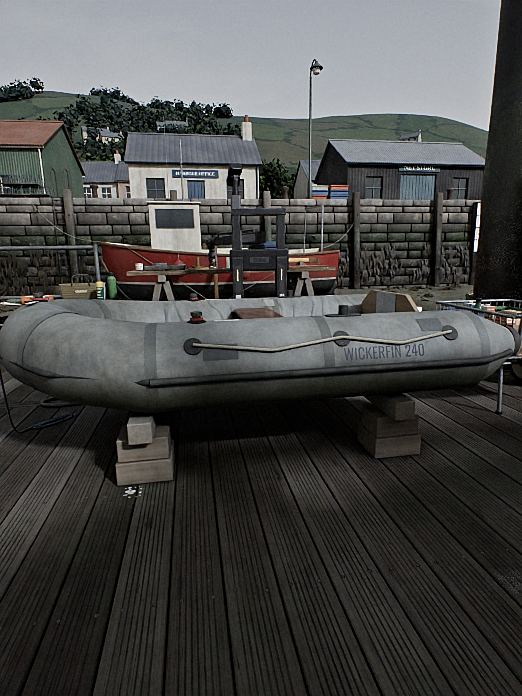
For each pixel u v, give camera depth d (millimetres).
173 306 2416
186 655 912
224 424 2197
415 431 1802
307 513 1413
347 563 1178
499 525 1331
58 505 1488
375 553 1215
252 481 1626
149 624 992
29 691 842
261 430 2112
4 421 2301
